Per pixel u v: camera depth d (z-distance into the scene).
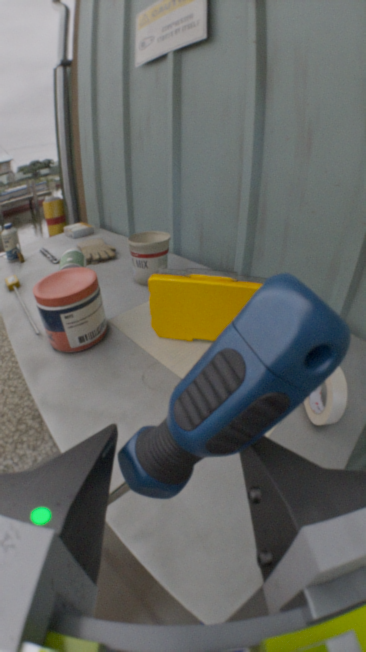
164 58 0.543
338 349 0.052
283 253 0.626
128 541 0.224
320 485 0.052
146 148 0.807
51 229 1.460
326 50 0.278
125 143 0.851
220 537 0.230
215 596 0.172
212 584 0.184
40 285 0.452
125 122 0.797
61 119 1.074
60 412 0.370
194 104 0.581
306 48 0.301
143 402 0.396
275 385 0.056
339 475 0.054
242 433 0.065
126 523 0.242
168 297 0.469
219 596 0.171
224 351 0.064
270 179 0.554
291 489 0.052
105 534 0.802
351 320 0.552
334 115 0.362
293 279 0.057
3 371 1.521
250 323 0.060
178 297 0.465
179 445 0.076
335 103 0.345
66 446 0.322
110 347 0.502
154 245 0.634
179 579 0.189
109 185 1.087
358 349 0.496
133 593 0.606
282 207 0.568
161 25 0.445
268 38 0.334
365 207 0.404
